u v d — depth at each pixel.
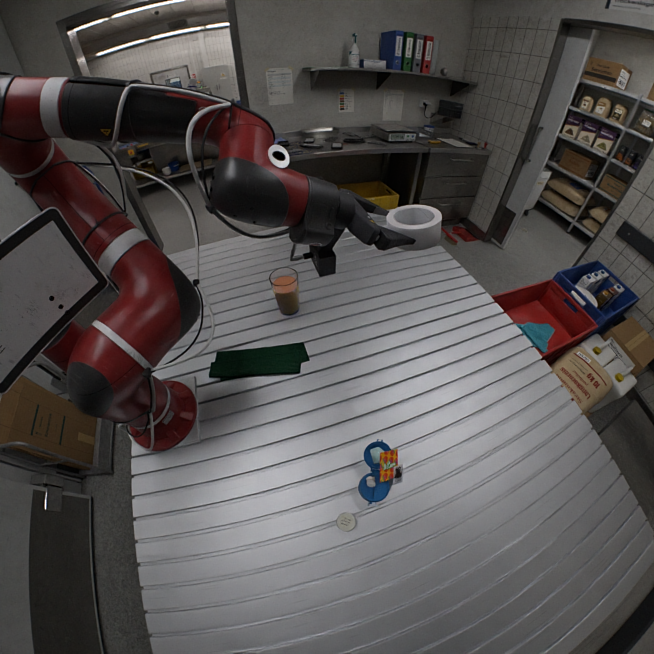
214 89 5.679
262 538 0.474
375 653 0.320
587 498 0.459
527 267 2.191
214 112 0.294
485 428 0.610
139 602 0.766
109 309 0.360
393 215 0.481
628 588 0.293
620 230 1.144
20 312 0.251
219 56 5.116
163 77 5.041
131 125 0.255
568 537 0.412
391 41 1.369
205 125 0.304
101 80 0.206
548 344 1.223
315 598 0.397
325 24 1.315
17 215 0.912
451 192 2.188
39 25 0.656
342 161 2.313
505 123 1.663
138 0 0.832
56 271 0.286
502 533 0.449
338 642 0.338
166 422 0.565
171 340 0.422
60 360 0.325
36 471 0.842
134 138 0.277
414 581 0.409
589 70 1.535
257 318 0.859
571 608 0.309
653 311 1.065
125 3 0.813
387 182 2.582
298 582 0.418
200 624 0.349
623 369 1.015
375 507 0.523
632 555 0.339
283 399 0.690
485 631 0.322
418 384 0.700
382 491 0.507
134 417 0.470
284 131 1.938
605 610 0.280
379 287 0.940
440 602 0.376
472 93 1.805
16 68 0.743
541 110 1.368
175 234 2.640
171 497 0.518
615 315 1.141
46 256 0.266
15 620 0.344
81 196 0.334
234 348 0.786
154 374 0.729
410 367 0.734
